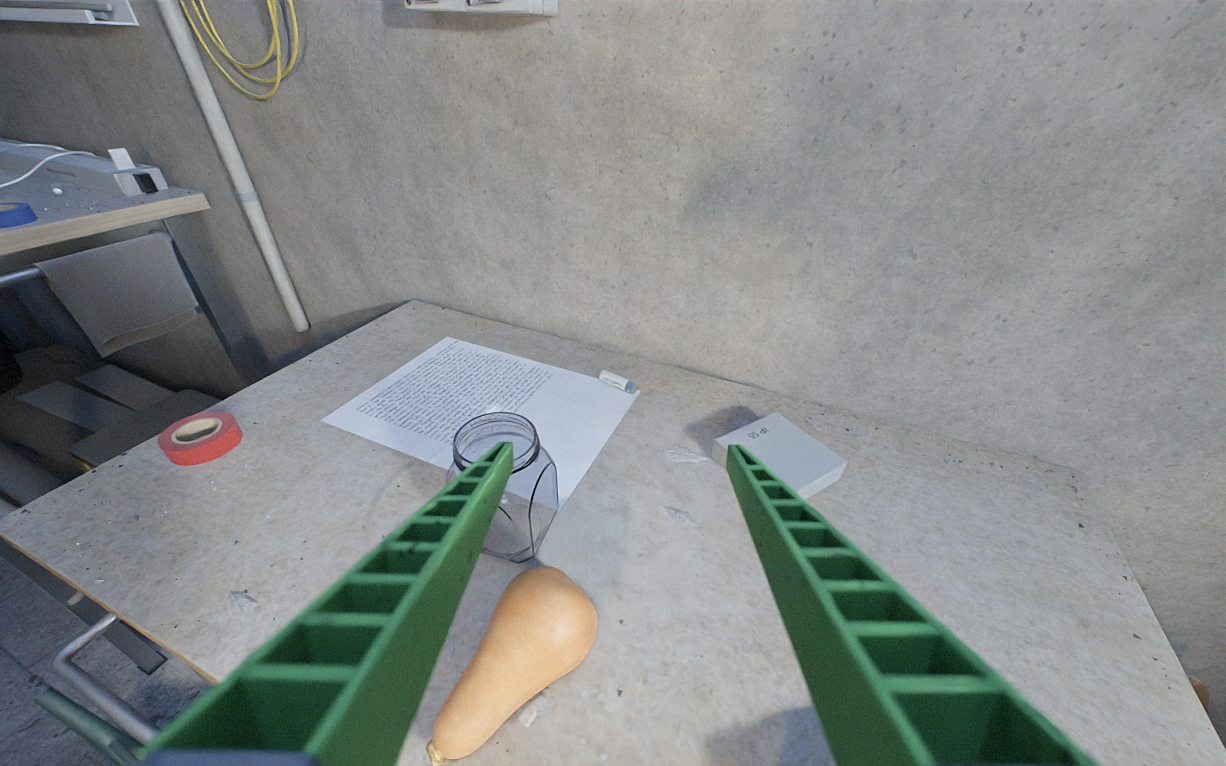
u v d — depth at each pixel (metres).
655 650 0.330
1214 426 0.442
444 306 0.767
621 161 0.527
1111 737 0.297
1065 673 0.327
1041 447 0.514
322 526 0.403
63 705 0.745
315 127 0.673
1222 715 0.605
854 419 0.550
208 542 0.386
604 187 0.551
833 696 0.071
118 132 0.859
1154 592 0.552
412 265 0.745
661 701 0.304
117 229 0.756
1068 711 0.308
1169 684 0.324
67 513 0.404
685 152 0.496
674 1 0.430
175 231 0.824
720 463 0.477
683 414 0.545
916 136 0.414
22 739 0.886
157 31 0.693
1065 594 0.377
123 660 1.003
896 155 0.426
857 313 0.515
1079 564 0.400
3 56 0.873
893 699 0.058
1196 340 0.413
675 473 0.469
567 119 0.526
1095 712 0.308
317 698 0.062
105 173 0.766
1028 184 0.401
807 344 0.557
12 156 0.855
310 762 0.051
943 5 0.365
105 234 0.745
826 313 0.528
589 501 0.436
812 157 0.453
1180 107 0.345
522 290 0.684
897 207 0.447
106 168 0.811
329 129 0.665
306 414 0.521
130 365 1.470
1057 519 0.439
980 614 0.360
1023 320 0.457
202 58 0.687
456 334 0.675
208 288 0.894
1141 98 0.350
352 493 0.433
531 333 0.686
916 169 0.426
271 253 0.830
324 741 0.053
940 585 0.379
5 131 1.013
